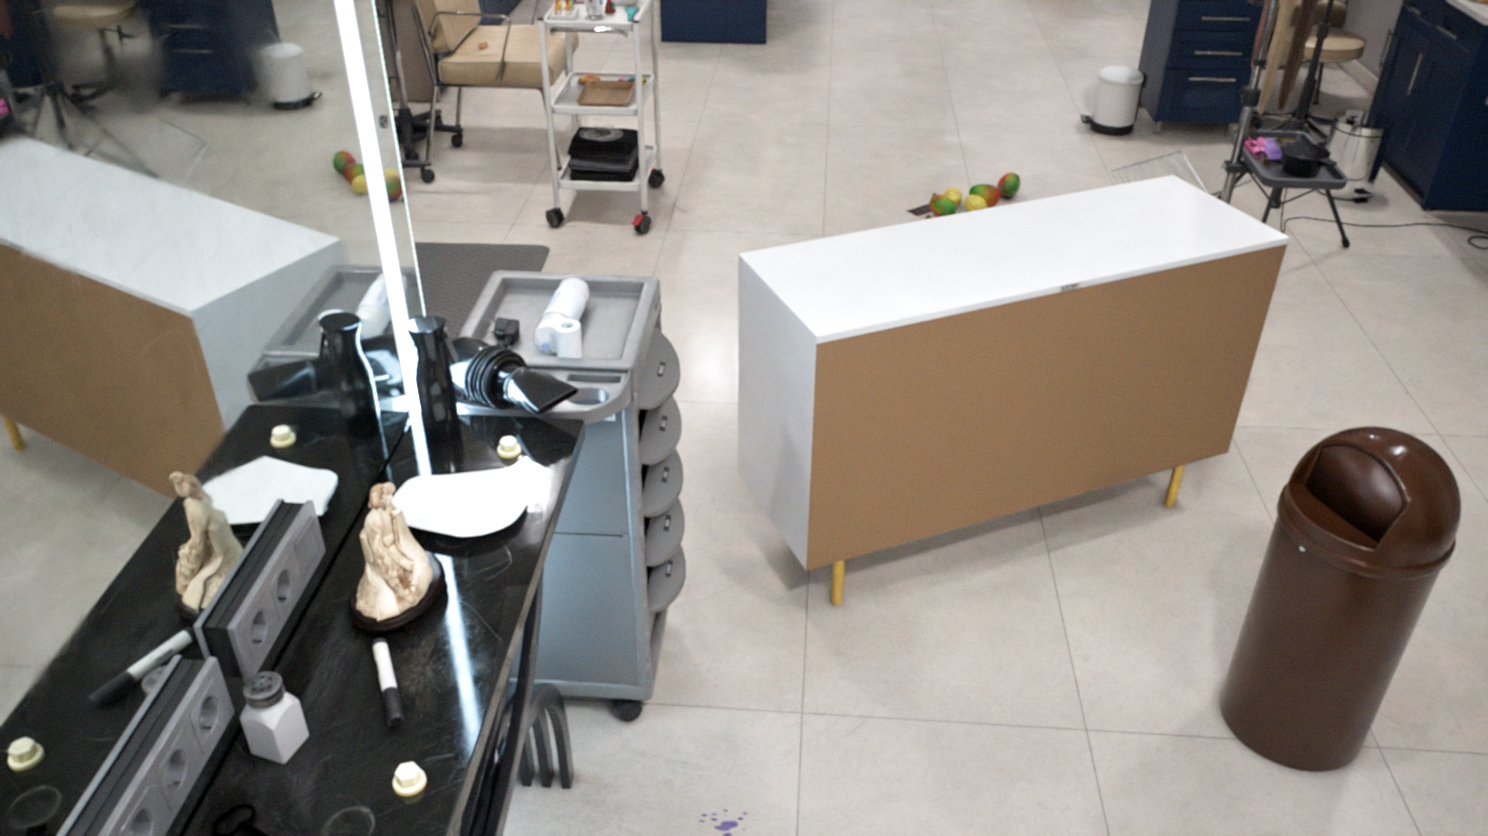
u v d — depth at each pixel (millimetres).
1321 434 3427
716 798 2355
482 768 1796
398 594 1460
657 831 2290
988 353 2535
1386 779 2401
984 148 5291
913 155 5218
